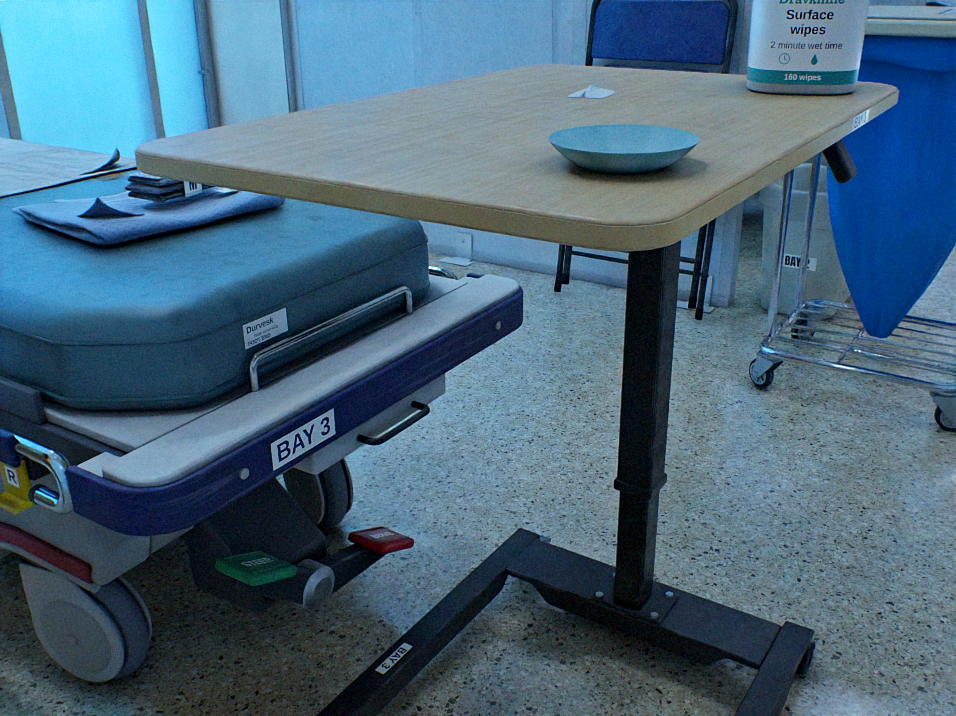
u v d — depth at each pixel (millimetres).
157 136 3633
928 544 1774
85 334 1092
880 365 2530
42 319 1112
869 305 2306
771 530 1823
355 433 1253
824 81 1072
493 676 1466
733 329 2781
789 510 1886
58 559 1299
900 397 2350
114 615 1382
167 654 1522
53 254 1300
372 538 1486
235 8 3620
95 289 1163
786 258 2813
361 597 1650
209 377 1136
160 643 1546
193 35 3681
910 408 2294
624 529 1441
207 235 1378
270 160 784
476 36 3124
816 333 2745
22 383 1166
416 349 1330
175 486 1000
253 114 3754
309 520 1466
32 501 1110
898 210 2118
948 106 1982
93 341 1093
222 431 1087
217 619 1600
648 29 2754
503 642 1538
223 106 3832
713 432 2193
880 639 1533
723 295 2944
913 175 2072
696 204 639
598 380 2465
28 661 1511
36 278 1207
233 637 1557
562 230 617
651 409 1338
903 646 1517
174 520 1012
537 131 892
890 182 2104
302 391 1183
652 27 2746
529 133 883
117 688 1453
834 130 908
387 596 1651
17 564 1752
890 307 2275
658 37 2742
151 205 1476
